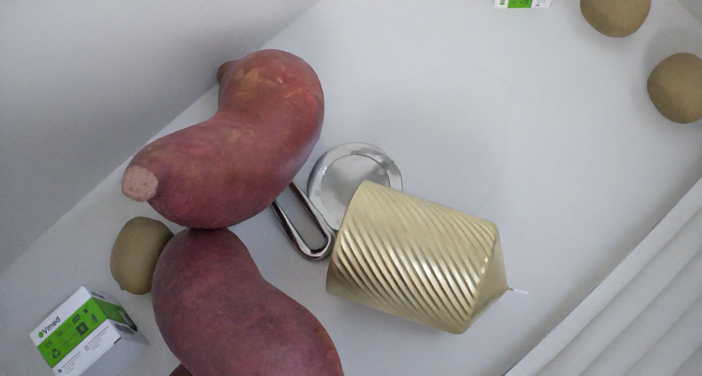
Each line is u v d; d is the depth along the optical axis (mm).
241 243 422
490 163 471
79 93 408
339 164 480
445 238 392
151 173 349
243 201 396
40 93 382
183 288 365
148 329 461
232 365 344
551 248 451
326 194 475
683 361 338
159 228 440
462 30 500
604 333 388
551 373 389
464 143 476
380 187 418
